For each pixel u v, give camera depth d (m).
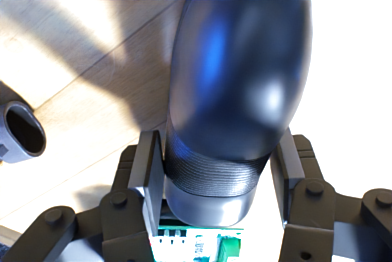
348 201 0.132
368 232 0.123
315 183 0.130
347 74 0.174
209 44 0.096
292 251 0.105
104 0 0.149
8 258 0.118
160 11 0.152
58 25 0.157
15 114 0.185
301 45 0.094
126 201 0.133
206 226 0.179
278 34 0.090
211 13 0.095
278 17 0.089
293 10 0.089
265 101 0.099
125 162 0.159
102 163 0.221
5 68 0.173
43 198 0.248
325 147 0.210
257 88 0.097
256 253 0.301
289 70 0.095
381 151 0.212
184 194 0.172
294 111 0.110
